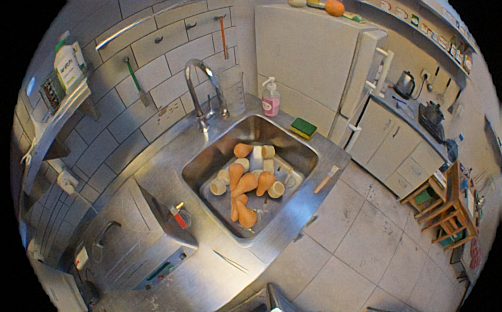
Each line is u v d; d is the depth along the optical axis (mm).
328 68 519
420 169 909
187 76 484
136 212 285
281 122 716
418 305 568
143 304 323
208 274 415
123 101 414
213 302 365
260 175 687
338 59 463
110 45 253
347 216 1301
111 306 269
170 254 337
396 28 690
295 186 767
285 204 528
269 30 556
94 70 259
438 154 684
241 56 706
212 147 688
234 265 433
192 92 546
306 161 712
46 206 201
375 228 1206
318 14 380
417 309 538
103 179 476
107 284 183
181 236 368
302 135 665
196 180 721
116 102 393
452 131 739
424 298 584
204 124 678
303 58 562
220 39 554
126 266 220
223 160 798
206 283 399
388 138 1054
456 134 699
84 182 392
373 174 1394
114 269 210
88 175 402
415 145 864
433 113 714
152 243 255
